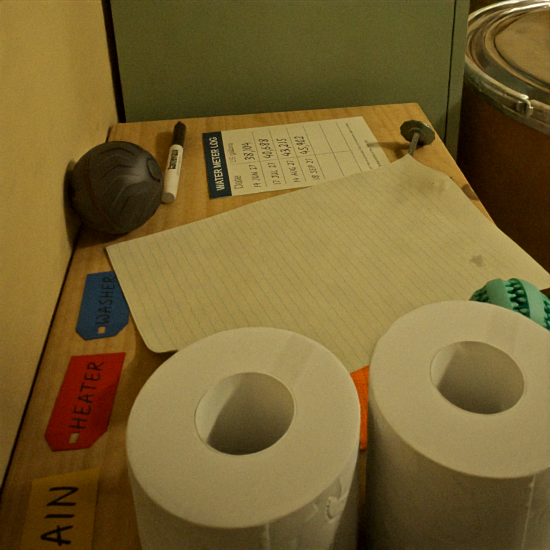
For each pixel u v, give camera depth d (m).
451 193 0.606
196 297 0.497
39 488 0.361
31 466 0.374
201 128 0.744
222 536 0.243
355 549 0.302
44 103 0.498
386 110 0.789
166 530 0.251
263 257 0.536
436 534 0.280
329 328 0.467
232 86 0.810
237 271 0.522
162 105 0.804
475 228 0.574
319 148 0.702
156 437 0.274
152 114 0.806
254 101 0.822
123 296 0.497
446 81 0.858
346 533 0.282
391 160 0.683
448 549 0.280
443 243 0.555
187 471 0.261
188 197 0.619
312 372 0.305
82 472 0.370
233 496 0.252
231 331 0.328
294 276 0.516
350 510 0.282
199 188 0.633
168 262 0.534
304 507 0.250
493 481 0.260
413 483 0.277
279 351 0.316
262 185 0.636
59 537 0.338
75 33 0.613
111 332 0.465
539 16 1.106
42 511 0.350
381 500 0.302
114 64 0.808
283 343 0.321
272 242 0.554
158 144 0.710
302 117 0.770
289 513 0.247
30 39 0.473
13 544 0.336
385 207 0.601
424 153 0.697
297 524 0.251
